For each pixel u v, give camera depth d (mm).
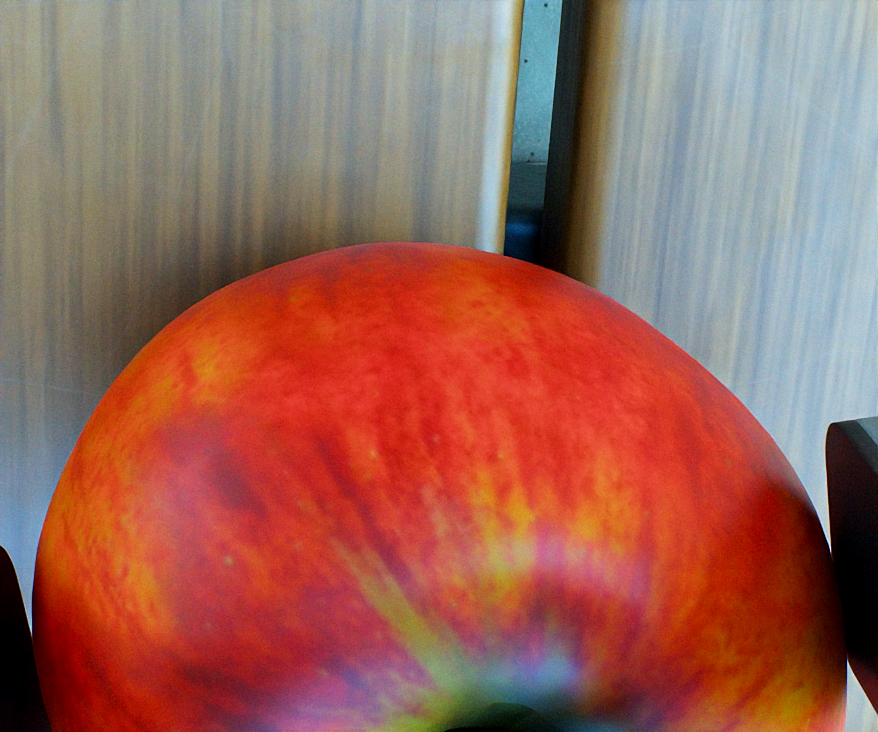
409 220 158
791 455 173
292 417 112
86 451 124
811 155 162
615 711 111
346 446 110
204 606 108
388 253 128
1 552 128
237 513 109
